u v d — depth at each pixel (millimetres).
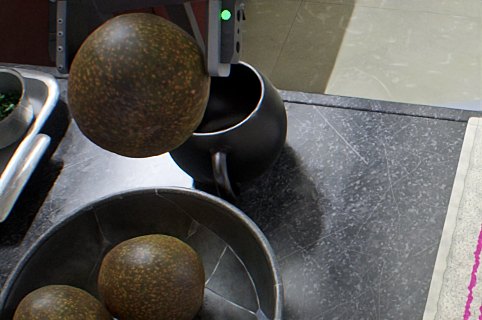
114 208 555
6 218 597
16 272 511
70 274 547
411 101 1813
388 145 670
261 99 594
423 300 581
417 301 580
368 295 583
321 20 1982
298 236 614
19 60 1077
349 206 632
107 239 561
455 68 1879
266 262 525
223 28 358
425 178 649
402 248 608
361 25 1971
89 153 663
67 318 466
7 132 646
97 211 550
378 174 651
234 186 612
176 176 648
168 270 495
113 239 564
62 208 627
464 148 664
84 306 480
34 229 614
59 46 353
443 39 1941
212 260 570
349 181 647
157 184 643
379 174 651
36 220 619
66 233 540
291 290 584
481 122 682
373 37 1944
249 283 551
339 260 601
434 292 581
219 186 560
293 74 1865
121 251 502
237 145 584
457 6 2017
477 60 1897
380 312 574
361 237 614
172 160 659
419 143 672
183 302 501
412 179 649
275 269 516
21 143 642
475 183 642
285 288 585
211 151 575
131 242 508
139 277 488
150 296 489
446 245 606
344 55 1904
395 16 1992
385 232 617
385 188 643
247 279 553
